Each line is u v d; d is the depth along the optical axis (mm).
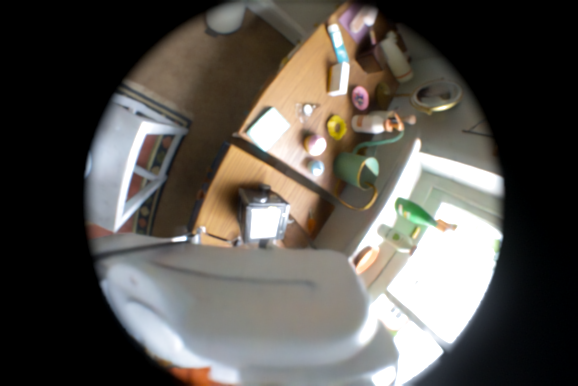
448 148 334
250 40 704
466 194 337
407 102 495
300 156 457
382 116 449
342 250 536
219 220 410
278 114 359
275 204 343
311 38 301
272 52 806
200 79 704
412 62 506
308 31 672
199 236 143
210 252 85
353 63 387
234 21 519
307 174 495
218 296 51
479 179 269
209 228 404
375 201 496
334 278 65
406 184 456
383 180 504
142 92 556
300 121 409
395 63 402
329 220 638
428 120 406
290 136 416
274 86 335
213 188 369
